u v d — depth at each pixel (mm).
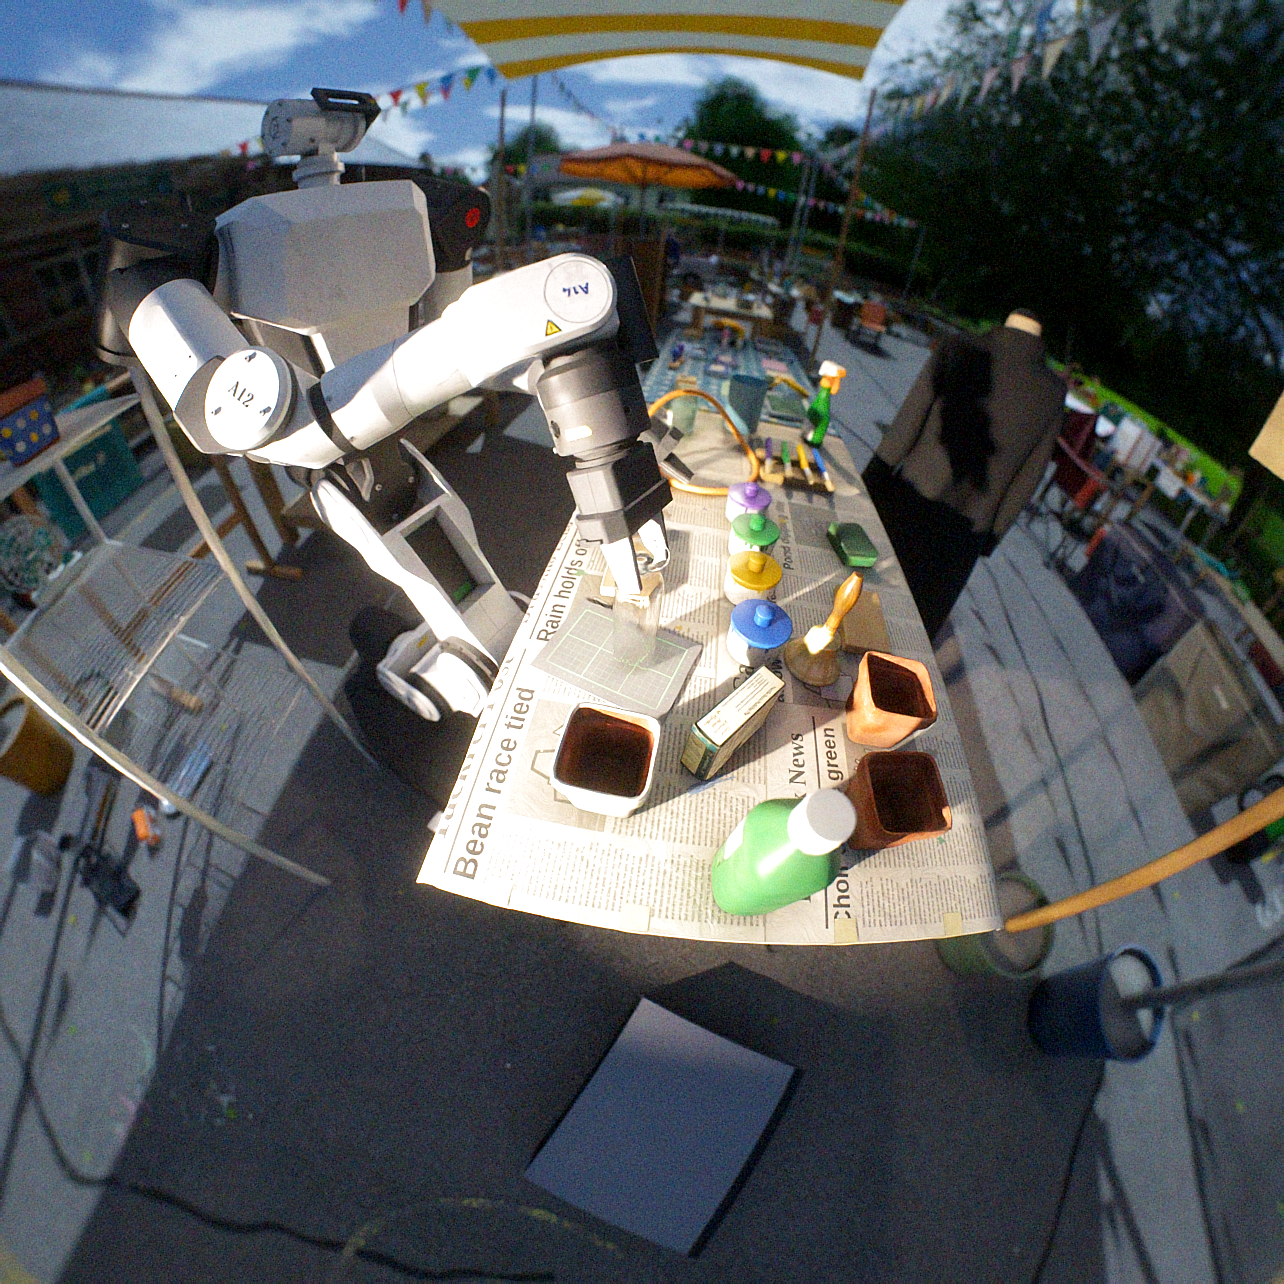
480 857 370
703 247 12814
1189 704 1199
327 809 953
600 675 534
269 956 651
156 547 1525
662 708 512
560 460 2329
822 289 12951
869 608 655
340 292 343
